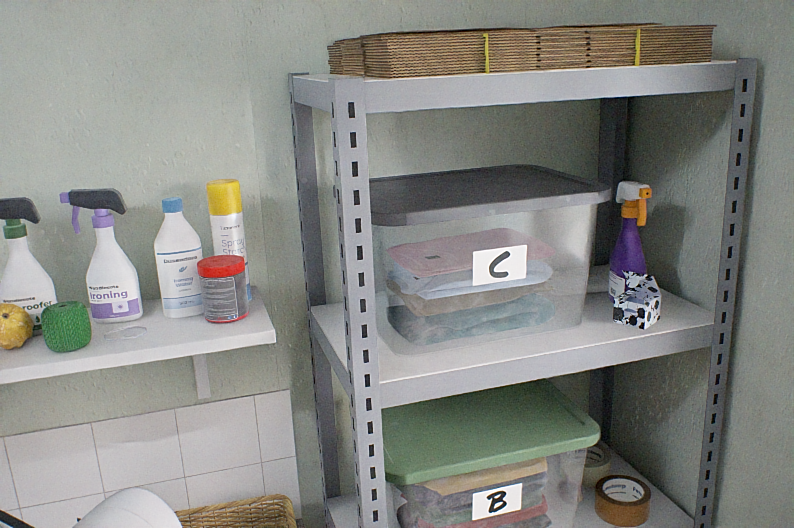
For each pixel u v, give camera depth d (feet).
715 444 4.185
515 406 4.423
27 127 3.817
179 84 3.990
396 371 3.530
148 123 3.995
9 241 3.626
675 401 4.685
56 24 3.729
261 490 4.789
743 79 3.572
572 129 4.792
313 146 4.233
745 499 4.155
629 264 4.104
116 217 4.076
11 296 3.651
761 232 3.797
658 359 4.807
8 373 3.358
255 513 4.597
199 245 3.884
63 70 3.797
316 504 4.966
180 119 4.040
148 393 4.403
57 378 4.213
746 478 4.128
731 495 4.268
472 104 3.190
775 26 3.531
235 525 4.568
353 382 3.377
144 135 4.006
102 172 3.991
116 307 3.849
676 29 3.438
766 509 4.000
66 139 3.891
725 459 4.283
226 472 4.678
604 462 4.877
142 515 1.853
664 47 3.462
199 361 4.244
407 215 3.342
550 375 3.705
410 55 3.080
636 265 4.097
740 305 4.013
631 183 4.050
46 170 3.901
